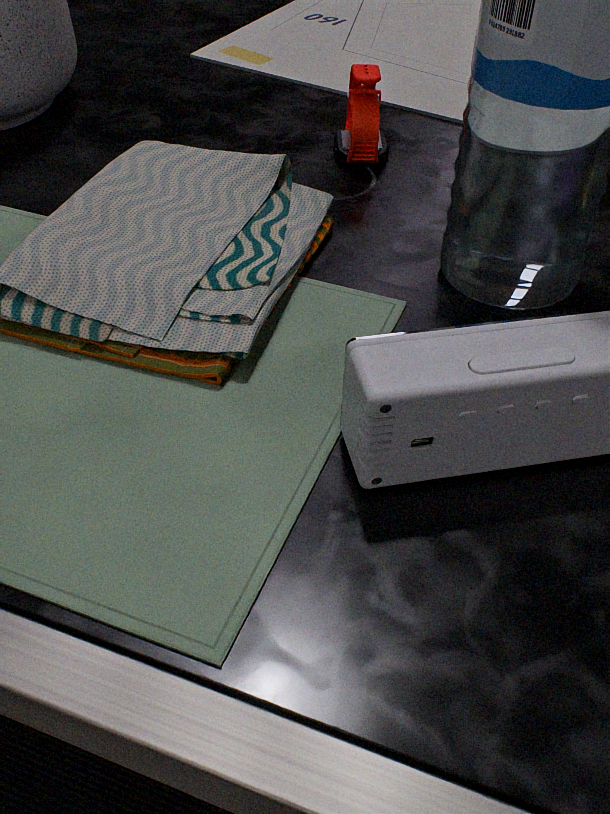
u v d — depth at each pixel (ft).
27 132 2.156
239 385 1.416
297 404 1.382
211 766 0.936
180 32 2.746
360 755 0.948
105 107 2.283
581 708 0.995
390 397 1.113
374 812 0.901
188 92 2.372
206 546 1.159
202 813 2.458
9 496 1.221
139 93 2.360
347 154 2.014
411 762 0.953
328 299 1.610
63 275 1.508
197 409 1.369
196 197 1.741
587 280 1.686
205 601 1.092
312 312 1.577
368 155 1.989
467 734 0.969
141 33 2.732
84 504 1.212
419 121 2.251
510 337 1.210
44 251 1.523
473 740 0.964
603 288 1.665
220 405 1.377
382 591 1.115
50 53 2.072
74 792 2.493
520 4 1.242
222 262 1.594
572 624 1.082
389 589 1.118
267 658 1.038
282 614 1.086
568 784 0.928
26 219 1.815
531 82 1.298
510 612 1.094
